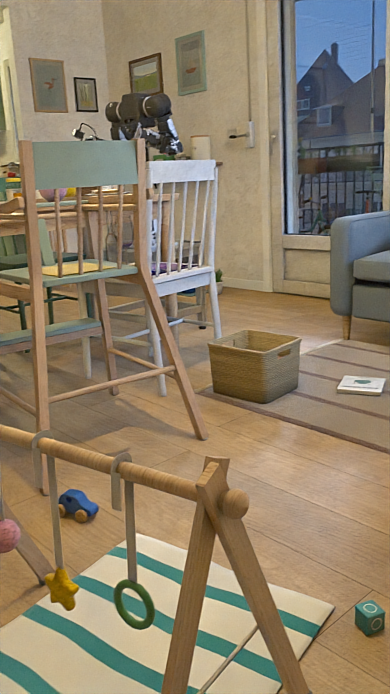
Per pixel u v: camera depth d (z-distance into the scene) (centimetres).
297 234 410.6
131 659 106.0
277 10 380.5
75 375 271.5
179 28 448.2
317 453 182.7
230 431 202.2
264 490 163.1
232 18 410.0
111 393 243.3
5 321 391.6
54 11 482.1
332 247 287.3
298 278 418.2
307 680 100.8
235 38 411.9
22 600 124.7
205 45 433.1
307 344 299.2
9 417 225.9
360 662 103.8
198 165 233.3
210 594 121.4
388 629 111.0
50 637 112.0
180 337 326.4
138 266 187.4
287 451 185.3
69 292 484.6
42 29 477.9
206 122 448.9
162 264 266.9
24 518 155.9
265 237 429.4
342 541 138.5
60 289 501.3
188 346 308.0
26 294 172.3
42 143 158.8
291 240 412.2
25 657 107.9
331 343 298.0
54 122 497.6
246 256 448.6
